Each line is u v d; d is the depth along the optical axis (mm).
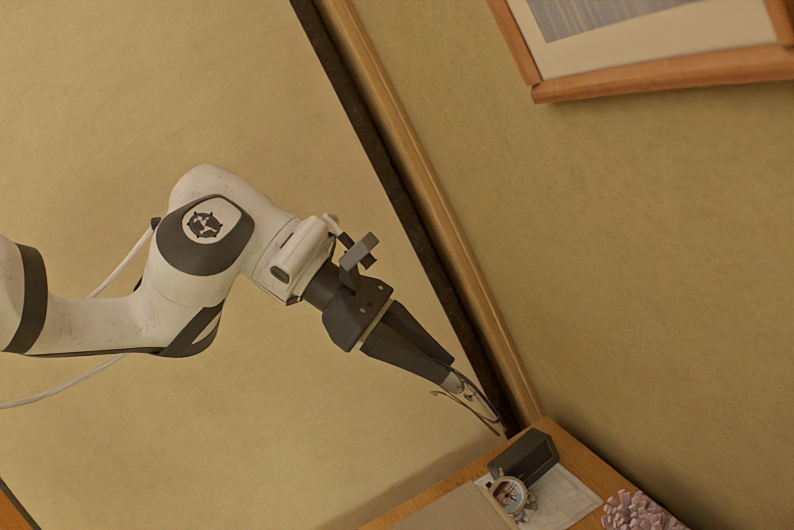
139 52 836
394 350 630
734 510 539
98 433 909
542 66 486
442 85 738
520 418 1162
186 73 862
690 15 298
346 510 1051
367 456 1044
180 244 550
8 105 788
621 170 473
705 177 375
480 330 1097
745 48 269
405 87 873
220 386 955
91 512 923
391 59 861
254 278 645
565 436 941
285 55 899
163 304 580
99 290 624
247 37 878
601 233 561
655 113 392
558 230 650
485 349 1139
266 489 1004
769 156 305
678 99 361
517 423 1189
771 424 419
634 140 434
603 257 582
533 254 756
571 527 749
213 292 580
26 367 859
